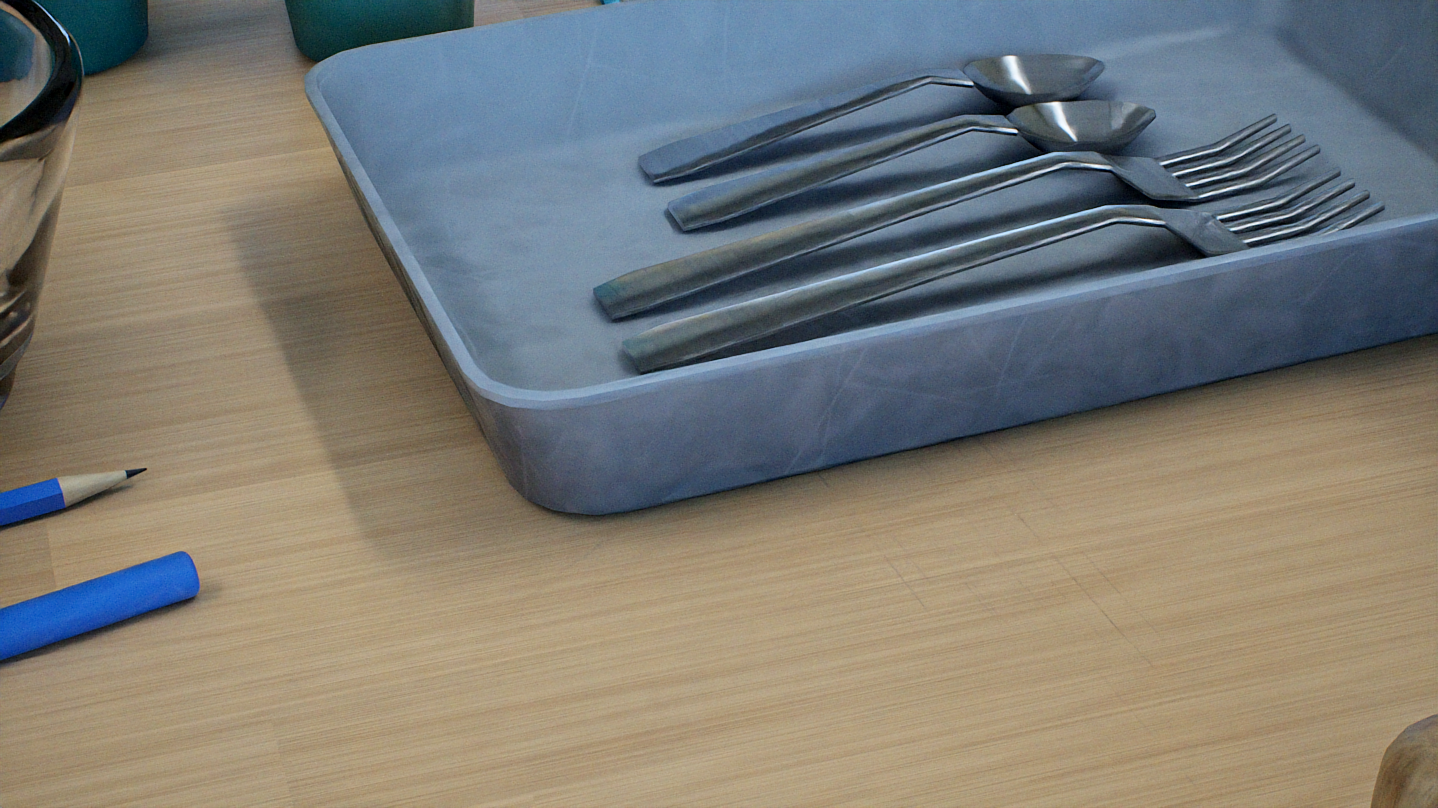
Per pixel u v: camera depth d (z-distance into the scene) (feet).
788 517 2.001
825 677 1.833
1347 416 2.090
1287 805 1.702
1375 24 2.546
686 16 2.516
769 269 2.302
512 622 1.902
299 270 2.362
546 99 2.492
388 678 1.852
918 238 2.339
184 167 2.547
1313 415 2.093
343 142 2.269
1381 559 1.926
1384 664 1.821
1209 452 2.054
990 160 2.462
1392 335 2.163
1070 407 2.091
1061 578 1.921
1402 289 2.127
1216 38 2.671
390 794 1.746
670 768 1.757
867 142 2.417
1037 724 1.781
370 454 2.099
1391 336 2.164
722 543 1.976
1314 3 2.634
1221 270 2.037
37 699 1.847
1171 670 1.825
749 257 2.270
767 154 2.491
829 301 2.193
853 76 2.576
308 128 2.609
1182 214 2.320
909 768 1.747
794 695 1.818
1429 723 1.421
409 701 1.829
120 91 2.700
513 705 1.821
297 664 1.870
